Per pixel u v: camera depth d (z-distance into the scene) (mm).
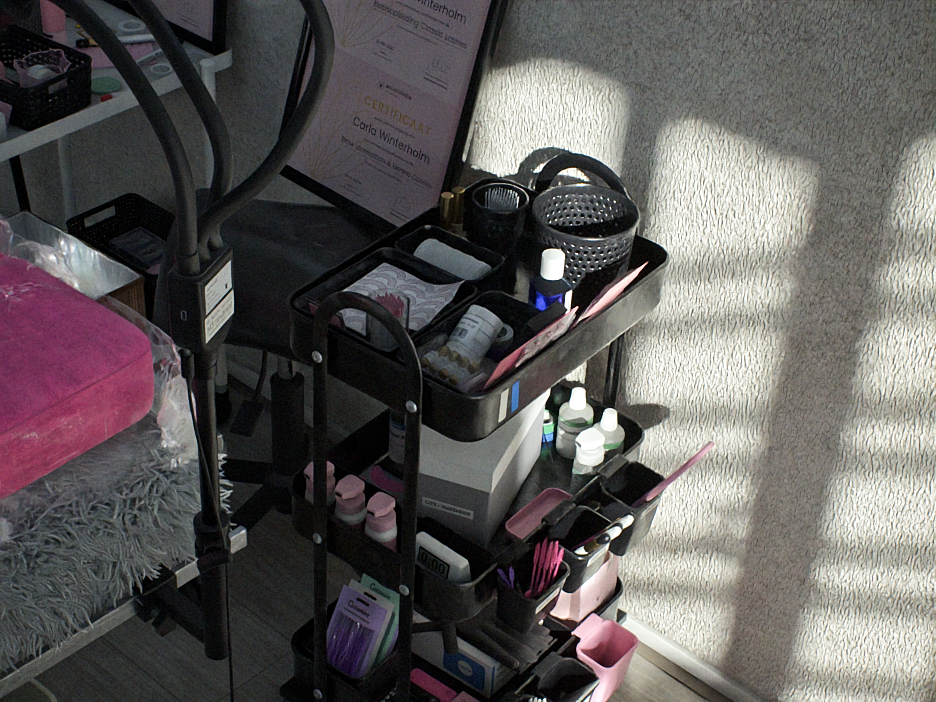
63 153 2942
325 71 1466
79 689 2443
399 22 2327
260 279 2332
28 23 2604
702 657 2511
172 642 2527
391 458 2302
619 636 2403
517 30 2249
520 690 2277
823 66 1943
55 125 2416
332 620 2345
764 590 2362
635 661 2543
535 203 2102
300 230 2381
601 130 2219
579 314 2116
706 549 2409
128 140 3003
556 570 2072
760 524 2315
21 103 2388
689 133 2119
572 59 2203
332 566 2676
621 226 2146
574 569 2115
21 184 3184
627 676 2517
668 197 2187
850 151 1965
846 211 2004
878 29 1874
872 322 2044
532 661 2318
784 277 2109
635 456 2282
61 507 1783
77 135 3114
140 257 2910
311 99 1476
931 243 1941
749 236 2121
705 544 2406
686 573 2459
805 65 1959
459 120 2284
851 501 2185
